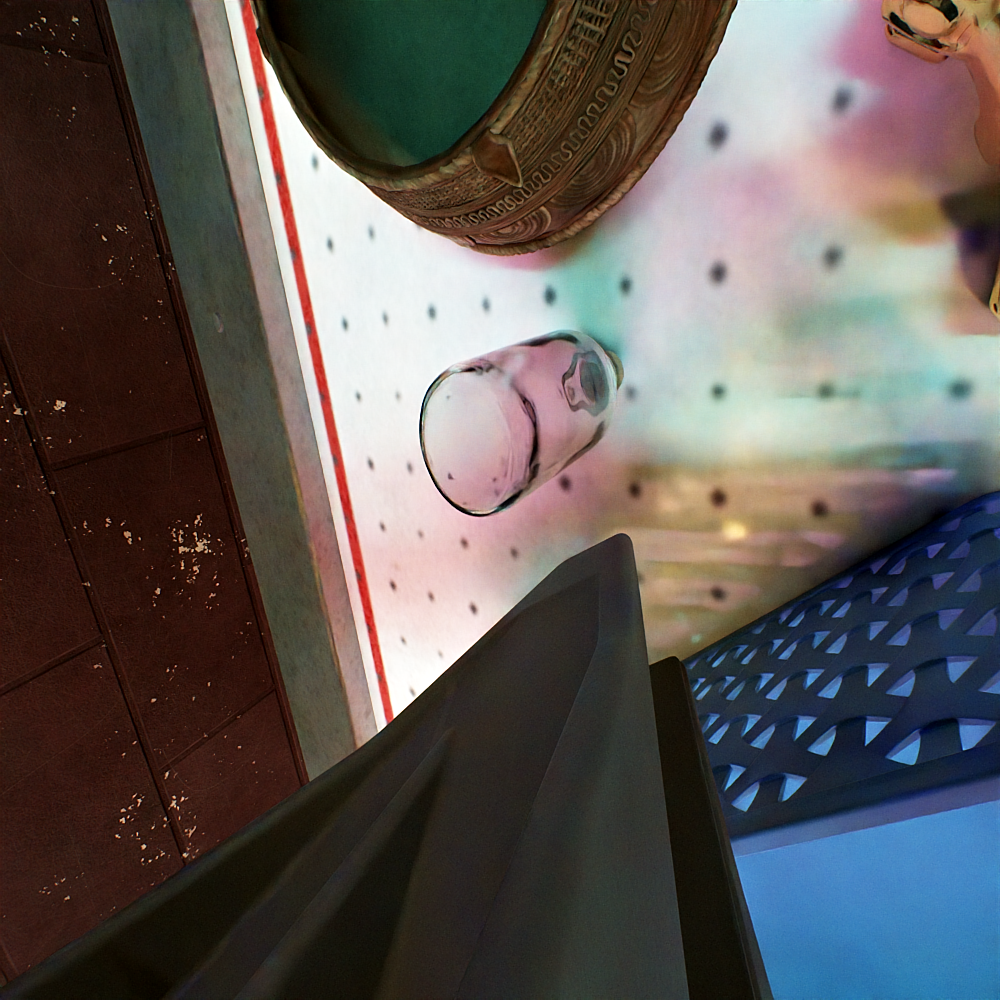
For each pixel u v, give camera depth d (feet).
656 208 0.649
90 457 2.293
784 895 0.799
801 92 0.539
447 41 0.668
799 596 0.676
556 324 0.772
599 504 0.816
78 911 2.369
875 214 0.532
